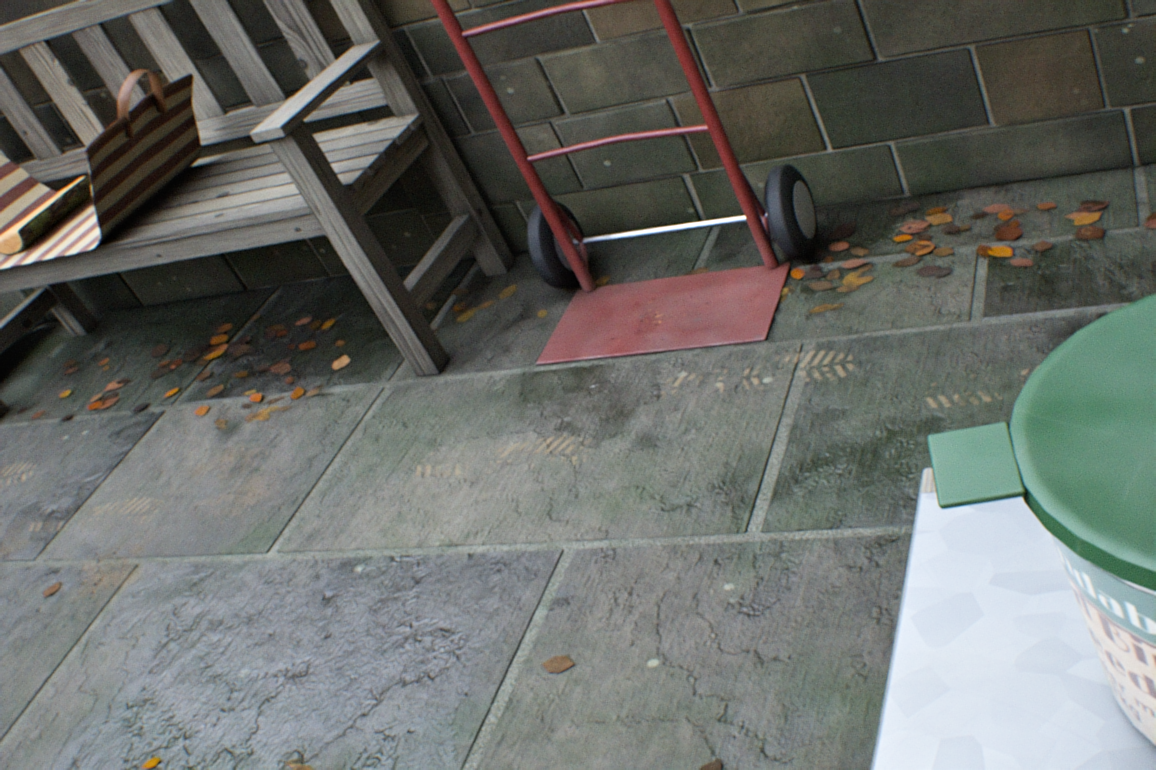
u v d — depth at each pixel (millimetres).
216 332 2950
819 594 1631
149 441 2591
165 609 2057
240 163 2593
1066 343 377
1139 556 297
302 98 2199
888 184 2458
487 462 2134
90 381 2955
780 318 2234
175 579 2124
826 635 1566
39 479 2605
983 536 482
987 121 2309
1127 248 2080
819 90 2350
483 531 1973
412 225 2839
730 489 1873
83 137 2770
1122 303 1955
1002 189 2381
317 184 2185
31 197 2799
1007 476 336
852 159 2439
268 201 2323
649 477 1959
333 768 1628
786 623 1605
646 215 2647
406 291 2377
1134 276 2006
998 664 427
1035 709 406
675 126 2478
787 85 2359
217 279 3106
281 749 1689
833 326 2160
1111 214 2186
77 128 2756
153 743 1777
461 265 2844
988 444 349
